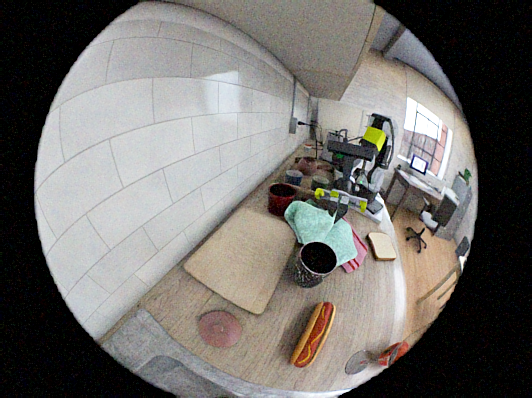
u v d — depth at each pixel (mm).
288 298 231
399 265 241
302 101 955
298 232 350
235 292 227
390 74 1047
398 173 1590
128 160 144
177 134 209
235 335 156
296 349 122
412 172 1570
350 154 296
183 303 201
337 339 133
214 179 340
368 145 351
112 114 98
